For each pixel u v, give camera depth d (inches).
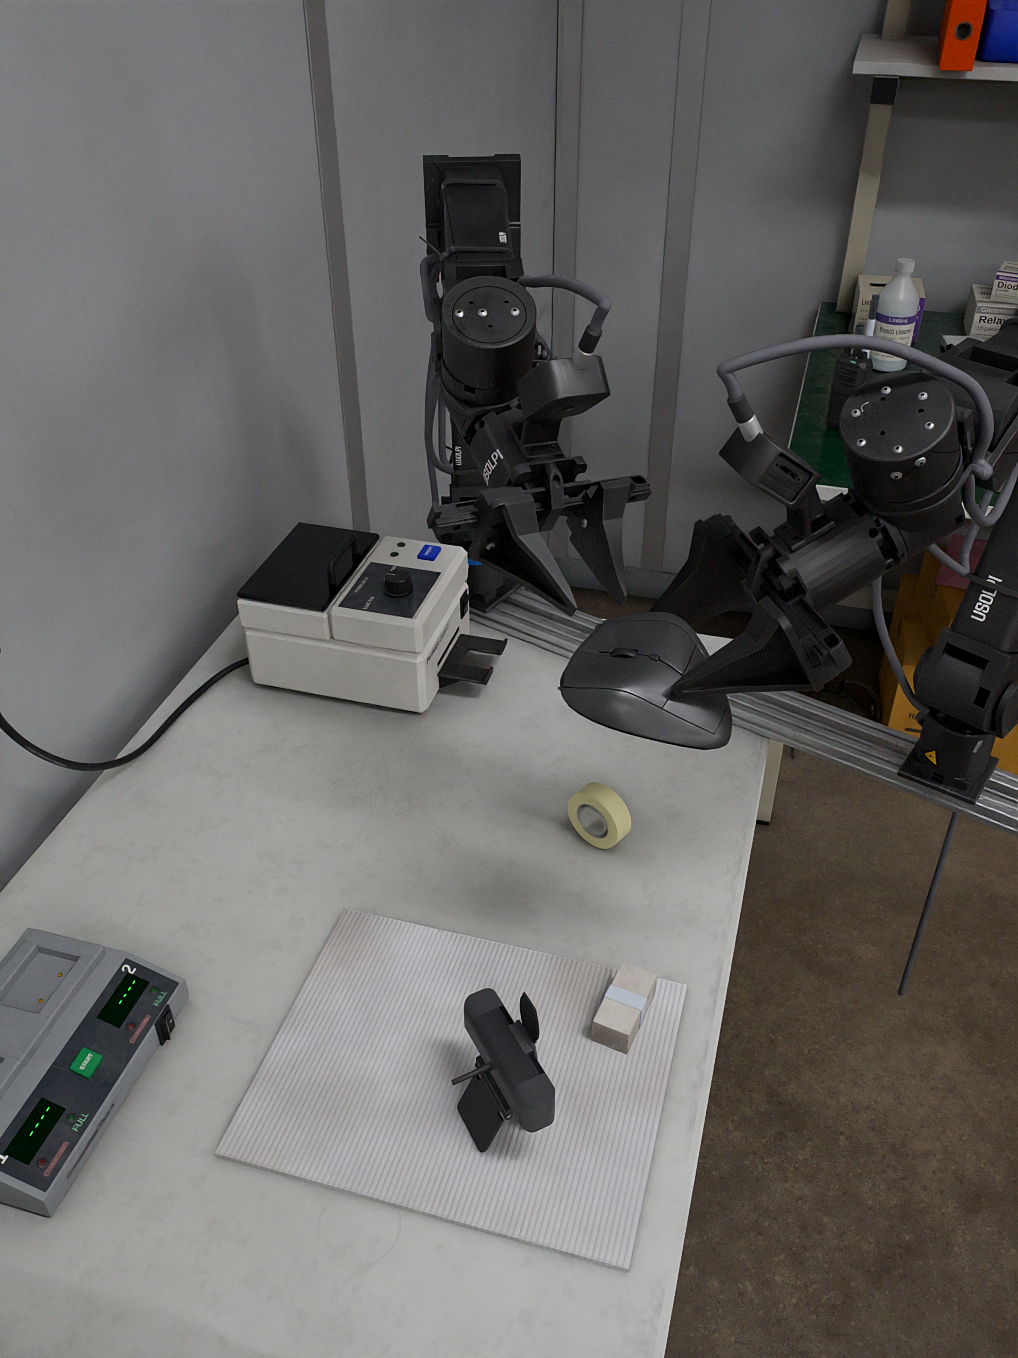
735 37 86.83
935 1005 77.39
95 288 39.36
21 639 38.63
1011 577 36.60
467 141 73.04
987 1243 64.57
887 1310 61.70
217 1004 34.53
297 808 41.28
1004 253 90.25
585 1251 28.43
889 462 25.13
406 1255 28.53
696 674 27.43
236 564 52.47
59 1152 29.66
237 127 46.44
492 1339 26.96
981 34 75.83
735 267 96.47
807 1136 69.78
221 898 37.88
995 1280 62.95
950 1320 61.29
